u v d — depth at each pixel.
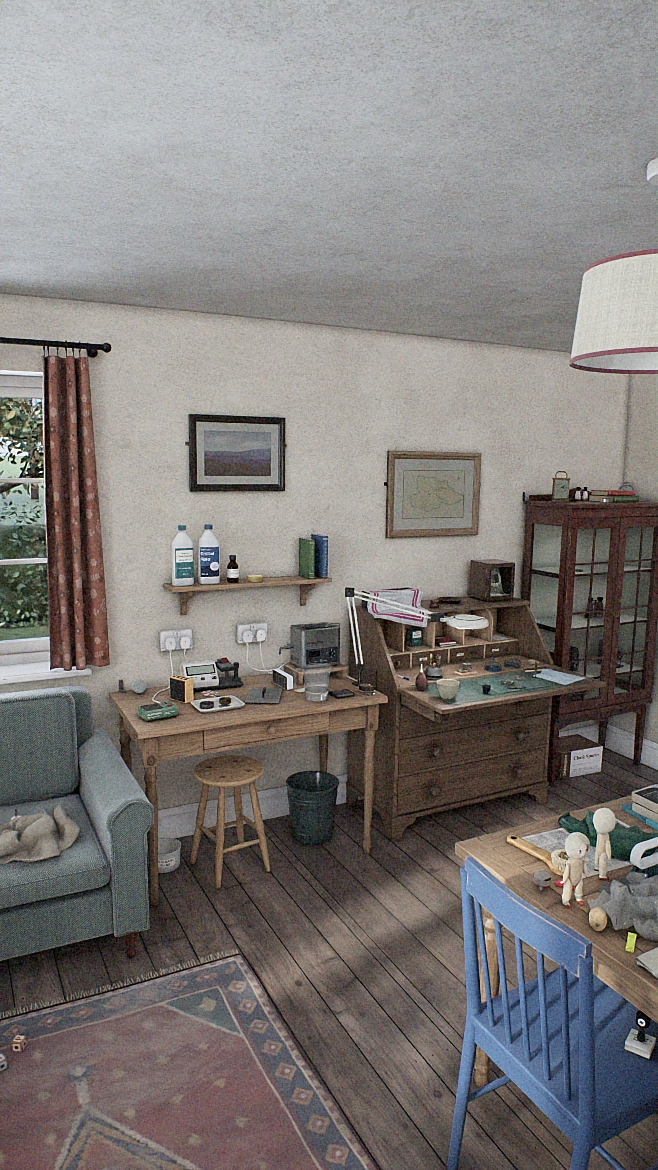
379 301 3.036
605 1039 1.734
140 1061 2.218
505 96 1.313
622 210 1.890
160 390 3.277
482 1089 1.889
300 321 3.491
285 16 1.081
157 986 2.552
